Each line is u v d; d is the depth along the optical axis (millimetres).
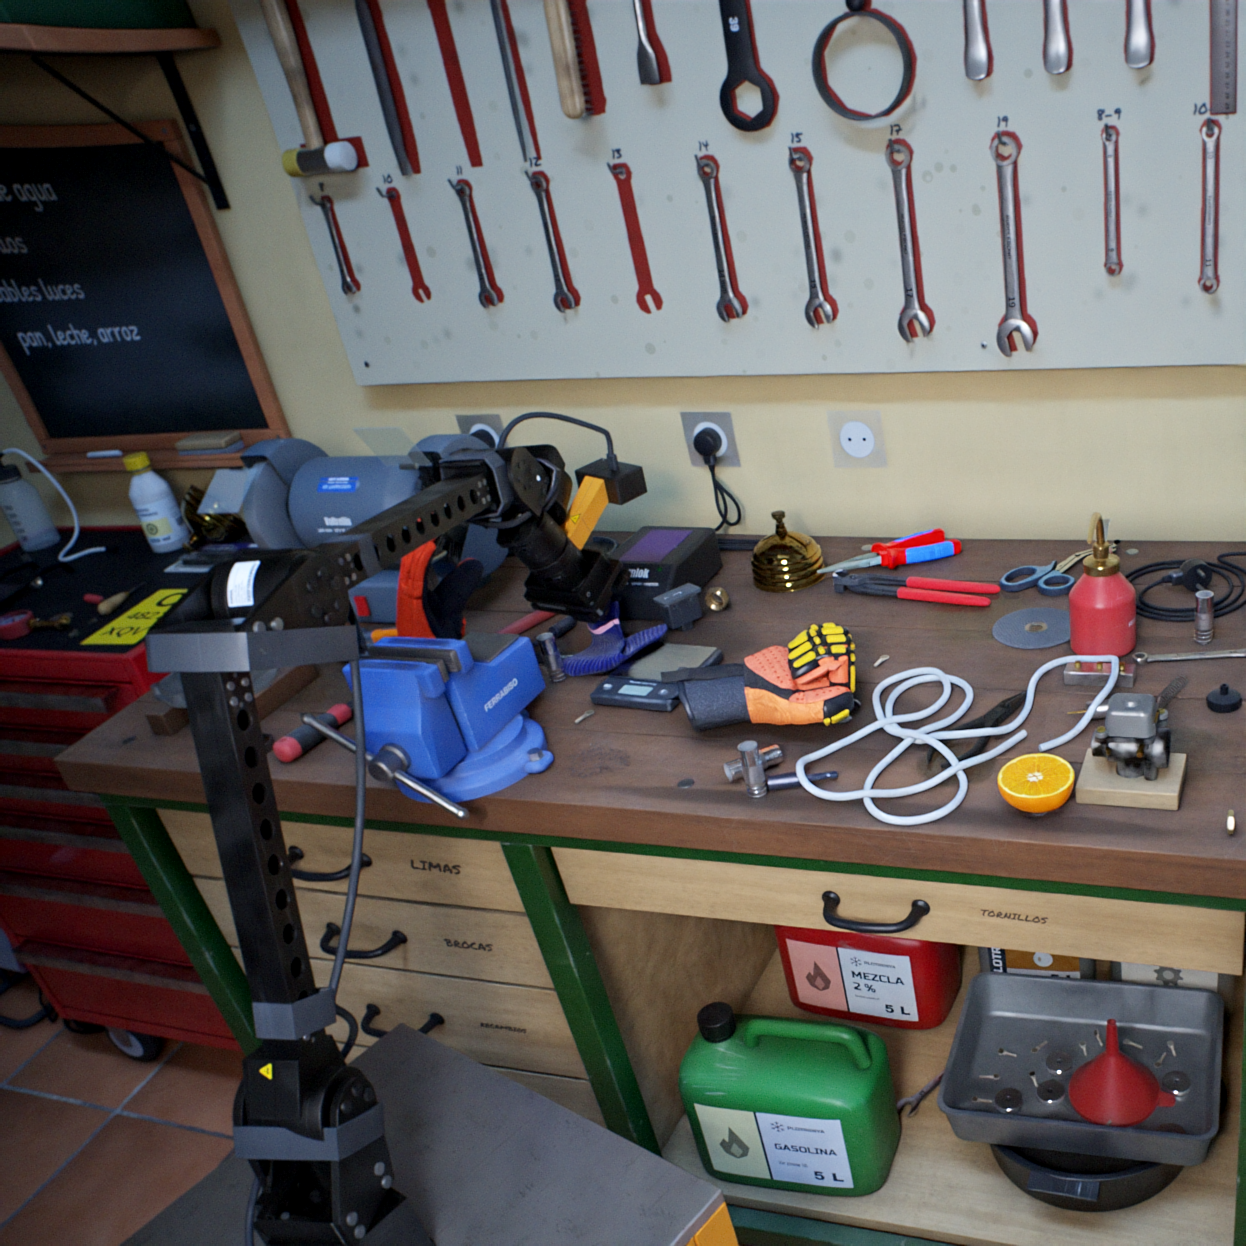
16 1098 2265
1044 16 1311
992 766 1224
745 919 1354
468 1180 1081
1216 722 1253
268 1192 956
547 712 1407
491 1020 1584
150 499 1897
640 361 1666
